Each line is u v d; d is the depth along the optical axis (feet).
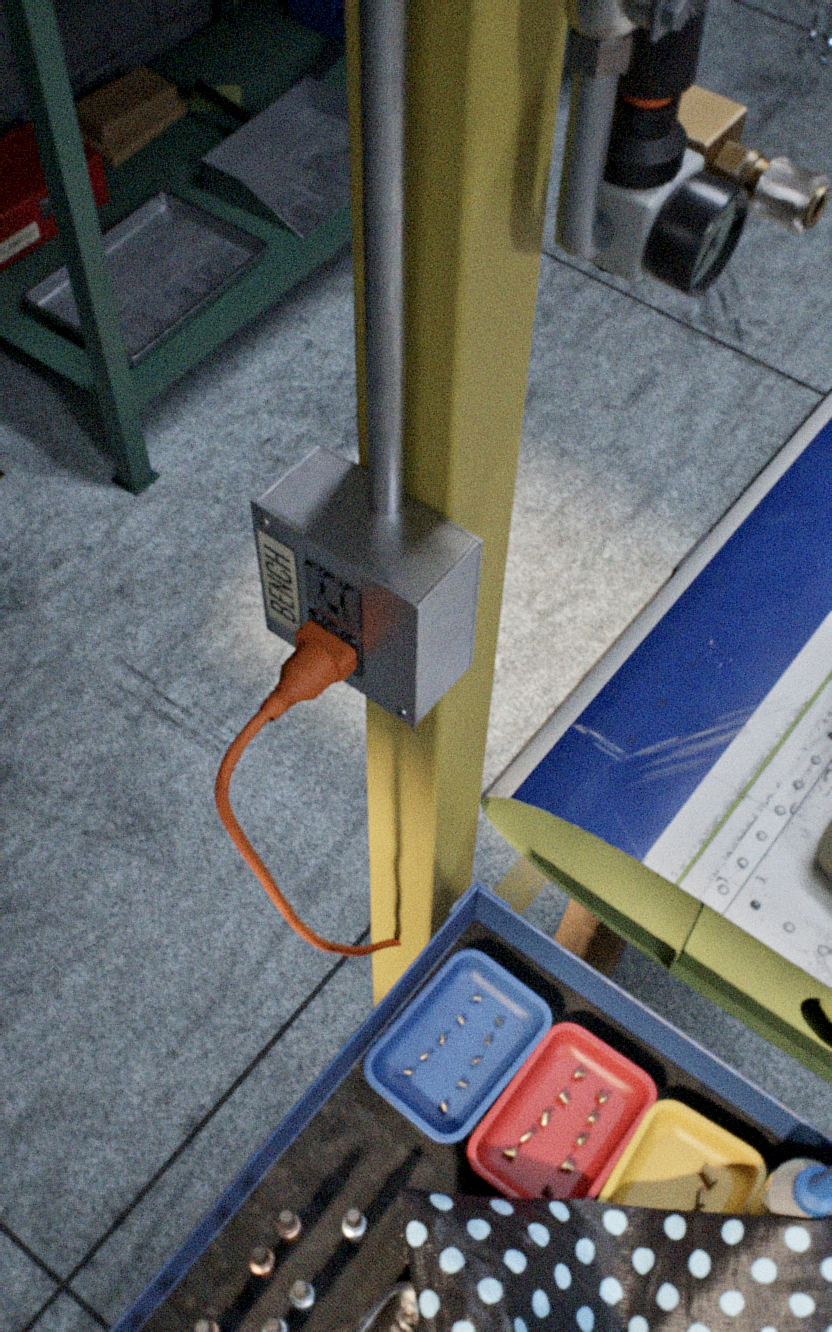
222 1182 5.236
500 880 5.952
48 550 6.944
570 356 7.768
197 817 6.107
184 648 6.617
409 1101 2.837
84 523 7.045
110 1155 5.287
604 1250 2.624
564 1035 2.888
